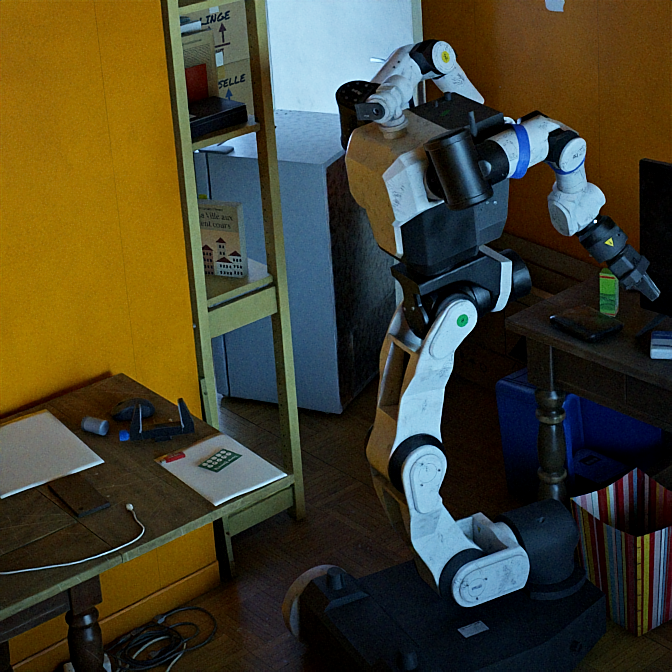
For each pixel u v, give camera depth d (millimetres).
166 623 4005
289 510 4442
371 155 3284
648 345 3632
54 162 3574
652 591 3801
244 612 4027
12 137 3490
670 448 4327
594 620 3696
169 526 3084
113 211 3707
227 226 4171
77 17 3540
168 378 3912
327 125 5084
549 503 3761
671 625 3859
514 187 4979
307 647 3871
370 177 3279
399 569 3868
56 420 3537
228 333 5070
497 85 4929
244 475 3250
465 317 3397
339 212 4857
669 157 4408
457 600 3582
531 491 4368
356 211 4972
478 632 3607
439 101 3427
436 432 3487
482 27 4922
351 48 5258
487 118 3285
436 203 3235
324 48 5389
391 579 3830
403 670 3427
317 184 4748
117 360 3798
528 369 3853
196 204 3970
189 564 4077
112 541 3046
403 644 3548
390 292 5268
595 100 4593
